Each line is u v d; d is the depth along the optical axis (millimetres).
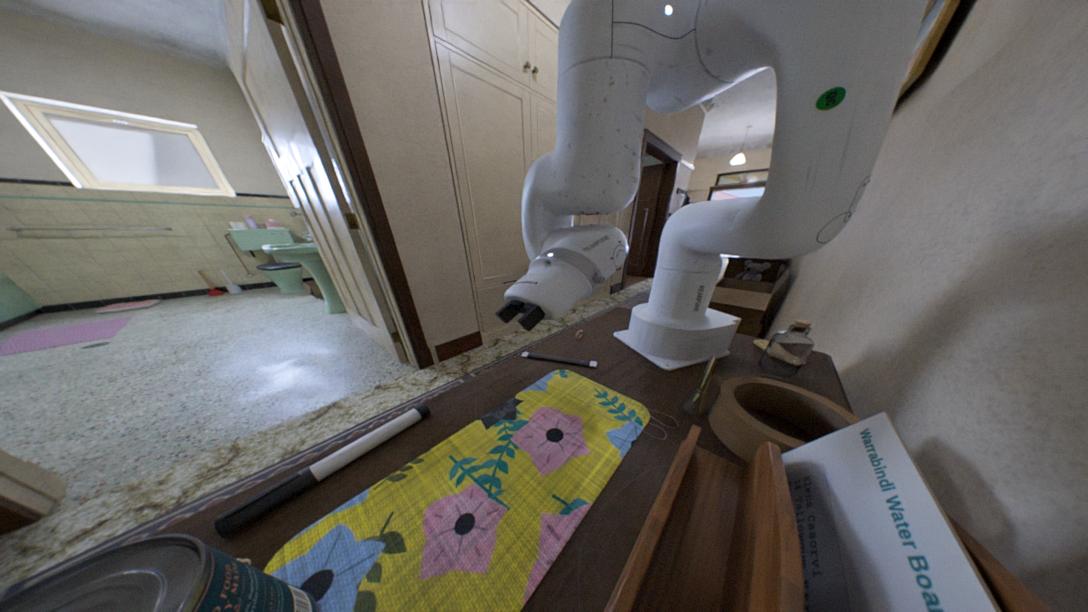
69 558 592
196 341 1705
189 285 2740
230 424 994
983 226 247
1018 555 130
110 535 637
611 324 483
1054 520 123
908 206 421
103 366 1400
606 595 128
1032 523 130
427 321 1329
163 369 1372
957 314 231
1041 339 161
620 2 161
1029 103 258
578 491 177
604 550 146
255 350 1584
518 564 139
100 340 1715
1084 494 118
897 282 353
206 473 797
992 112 311
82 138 2170
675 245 306
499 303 1675
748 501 142
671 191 3271
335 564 139
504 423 238
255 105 1275
